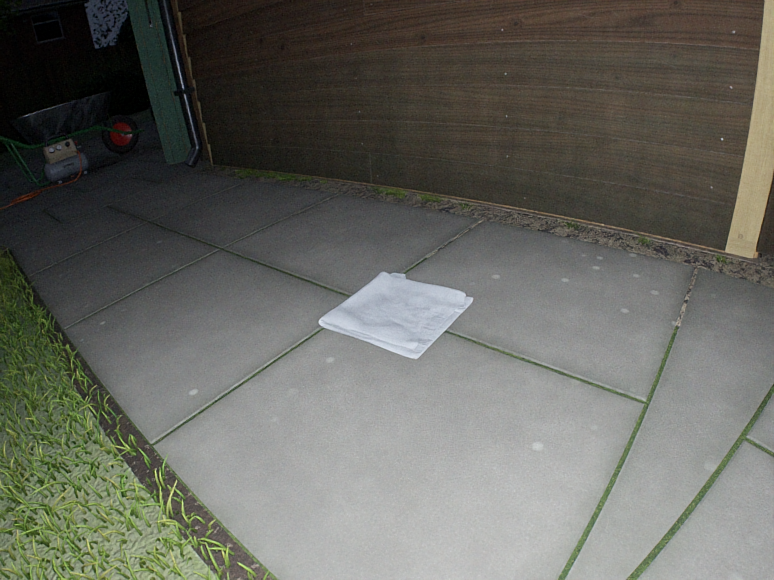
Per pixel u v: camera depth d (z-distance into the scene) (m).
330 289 1.125
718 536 0.463
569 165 1.228
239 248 1.416
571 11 1.020
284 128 1.977
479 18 1.187
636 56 0.975
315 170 1.961
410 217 1.470
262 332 0.988
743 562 0.426
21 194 3.074
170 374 0.887
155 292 1.222
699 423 0.621
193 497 0.628
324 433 0.715
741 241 1.019
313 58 1.656
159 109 2.596
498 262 1.144
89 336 1.053
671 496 0.527
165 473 0.671
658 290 0.950
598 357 0.790
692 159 1.001
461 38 1.248
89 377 0.914
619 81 1.027
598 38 1.006
